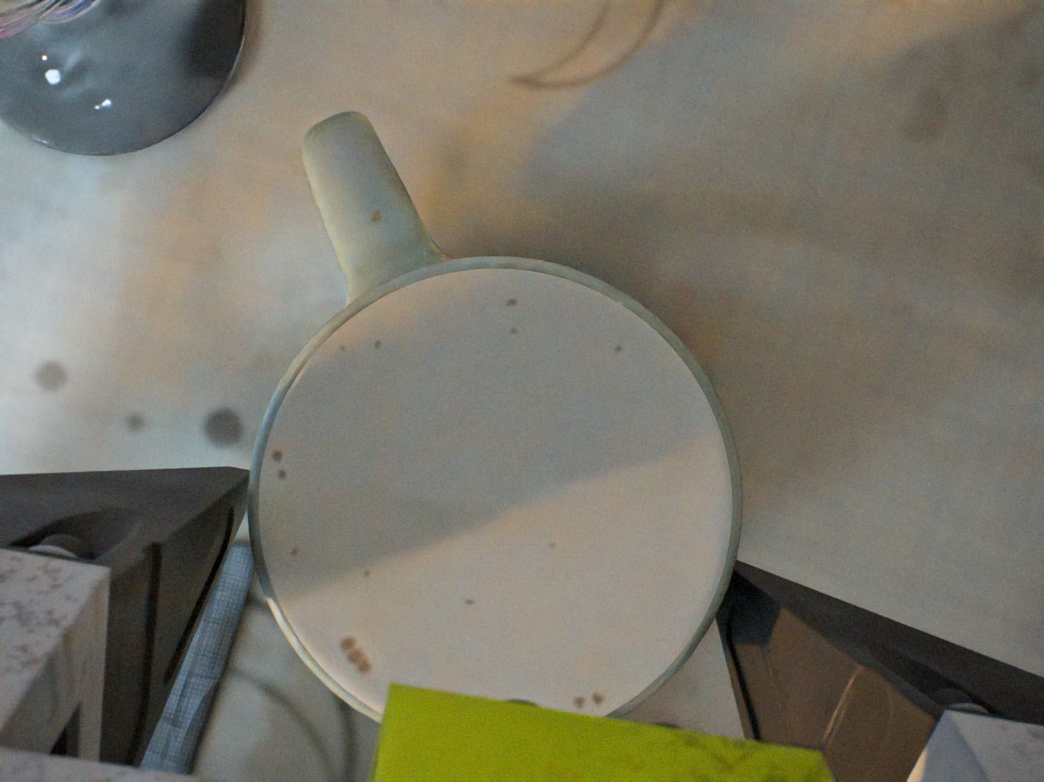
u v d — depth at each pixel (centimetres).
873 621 12.3
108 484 11.1
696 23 21.8
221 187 21.5
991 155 21.9
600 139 21.7
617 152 21.7
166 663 10.8
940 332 21.8
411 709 5.3
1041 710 9.5
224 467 13.8
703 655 21.6
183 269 21.4
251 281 21.4
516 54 21.7
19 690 6.1
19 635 6.6
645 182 21.7
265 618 21.3
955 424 21.8
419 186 21.6
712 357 21.7
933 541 21.7
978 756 7.8
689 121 21.8
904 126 21.9
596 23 21.7
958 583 21.7
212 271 21.4
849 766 9.8
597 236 21.7
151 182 21.4
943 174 21.9
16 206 21.4
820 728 10.5
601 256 21.7
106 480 11.3
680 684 21.6
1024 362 21.8
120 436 21.3
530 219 21.7
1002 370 21.8
